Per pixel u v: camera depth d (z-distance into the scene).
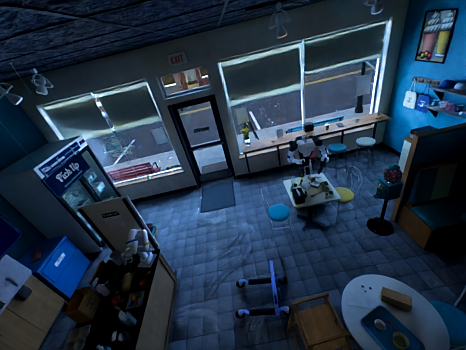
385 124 4.905
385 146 5.065
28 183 3.255
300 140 3.546
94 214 2.608
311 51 4.023
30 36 0.902
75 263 3.683
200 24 2.272
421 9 3.491
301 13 3.621
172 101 4.193
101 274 2.762
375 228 3.317
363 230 3.367
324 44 3.982
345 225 3.516
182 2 0.985
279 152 5.040
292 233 3.504
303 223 3.736
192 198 5.045
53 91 3.902
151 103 4.255
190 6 1.127
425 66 3.651
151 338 2.355
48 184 1.623
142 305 2.306
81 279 3.749
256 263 3.287
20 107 3.975
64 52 1.742
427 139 2.584
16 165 3.457
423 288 2.552
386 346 1.648
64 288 3.389
